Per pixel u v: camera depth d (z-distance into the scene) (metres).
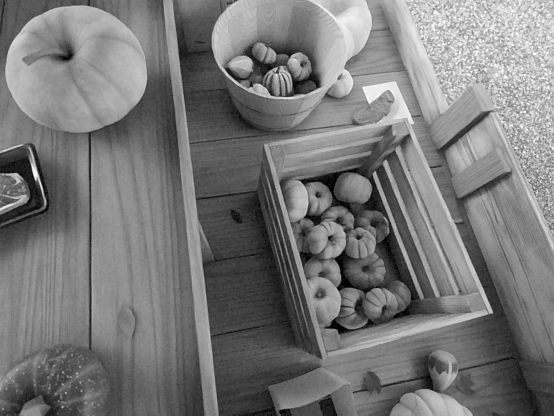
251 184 1.038
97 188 0.609
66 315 0.537
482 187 0.961
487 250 0.976
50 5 0.745
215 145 1.077
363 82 1.190
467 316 0.646
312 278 0.830
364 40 1.155
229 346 0.883
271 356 0.880
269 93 1.016
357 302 0.849
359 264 0.895
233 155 1.068
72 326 0.532
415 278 0.902
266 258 0.964
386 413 0.850
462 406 0.806
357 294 0.851
